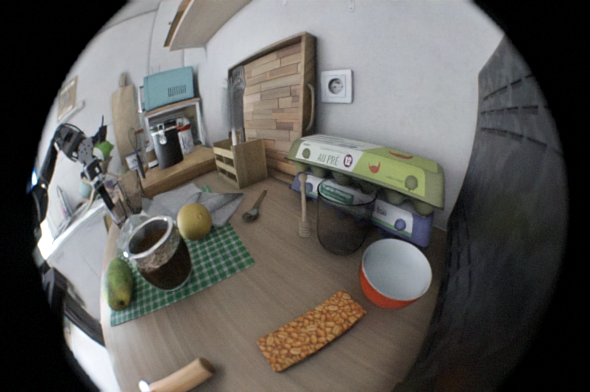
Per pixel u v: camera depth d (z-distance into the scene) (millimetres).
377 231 291
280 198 398
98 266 541
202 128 969
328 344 143
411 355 111
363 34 199
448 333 62
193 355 117
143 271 137
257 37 350
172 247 167
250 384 101
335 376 110
